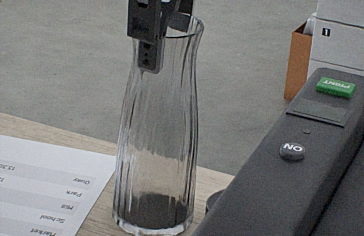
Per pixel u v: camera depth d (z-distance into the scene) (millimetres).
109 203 979
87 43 3740
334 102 701
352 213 633
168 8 814
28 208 958
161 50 836
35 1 4091
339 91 710
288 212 566
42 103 3265
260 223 553
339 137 656
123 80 3470
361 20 2580
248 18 4096
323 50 2656
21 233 920
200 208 983
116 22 3950
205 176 1040
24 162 1036
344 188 660
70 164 1040
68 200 977
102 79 3465
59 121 3161
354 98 709
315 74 744
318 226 616
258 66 3665
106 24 3924
